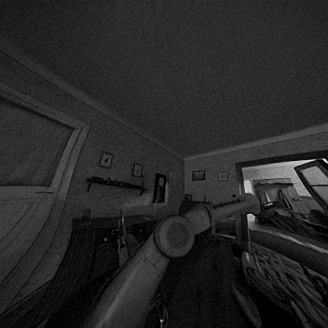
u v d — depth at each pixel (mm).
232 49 750
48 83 1000
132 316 108
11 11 770
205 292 848
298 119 1378
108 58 870
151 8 622
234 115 1505
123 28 695
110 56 854
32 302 769
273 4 629
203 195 2752
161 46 771
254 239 925
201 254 1491
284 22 677
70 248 671
